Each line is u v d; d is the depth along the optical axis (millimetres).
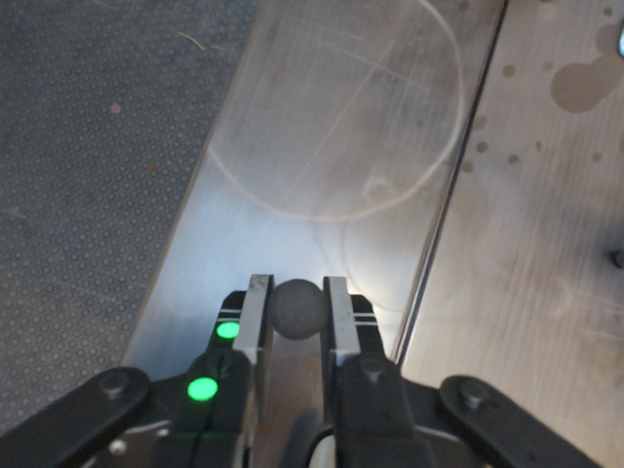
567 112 241
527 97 242
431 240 232
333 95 240
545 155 237
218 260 225
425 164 235
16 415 1078
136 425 75
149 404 78
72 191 1164
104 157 1179
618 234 231
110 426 70
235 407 73
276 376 217
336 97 240
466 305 224
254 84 240
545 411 217
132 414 74
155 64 1222
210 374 81
